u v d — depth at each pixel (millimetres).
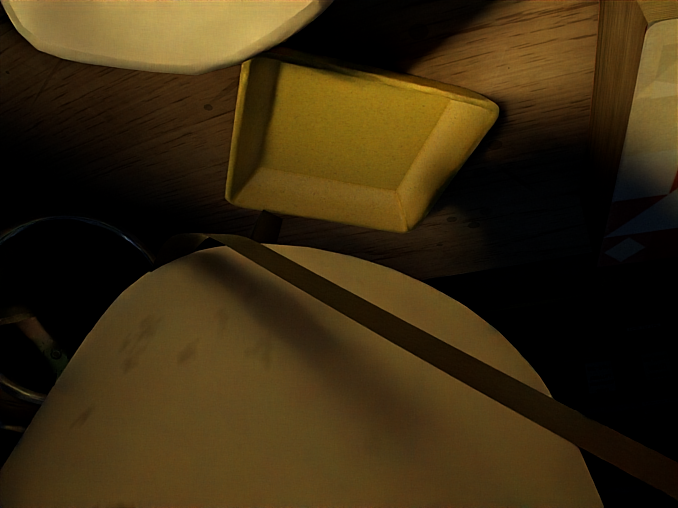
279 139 204
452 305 65
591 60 170
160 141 213
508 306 2374
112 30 83
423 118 192
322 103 187
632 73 133
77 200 251
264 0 83
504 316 2484
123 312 54
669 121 142
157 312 51
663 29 114
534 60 172
